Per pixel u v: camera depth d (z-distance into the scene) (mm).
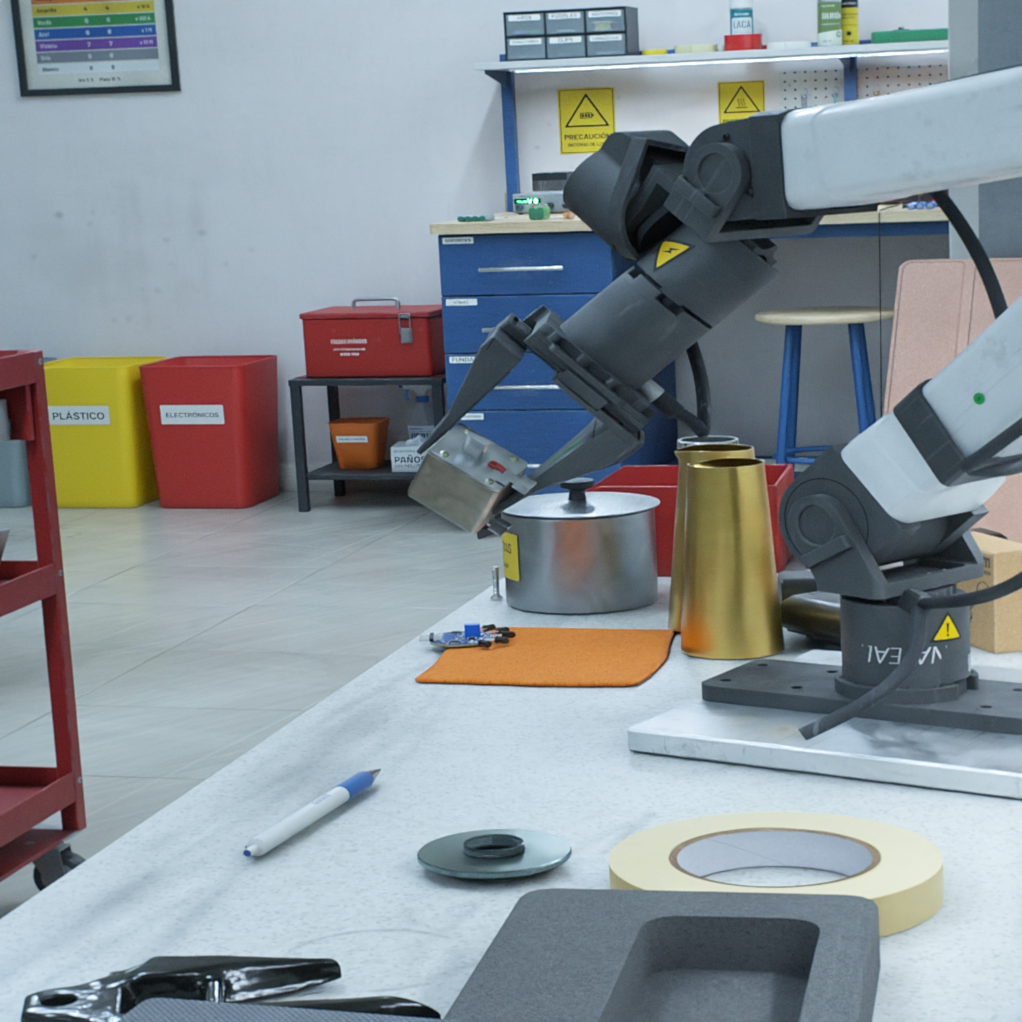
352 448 6566
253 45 6689
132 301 6942
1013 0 1784
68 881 1057
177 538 6198
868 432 1206
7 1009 906
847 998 810
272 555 5893
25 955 964
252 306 6854
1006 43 1792
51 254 6973
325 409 6865
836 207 1260
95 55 6801
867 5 6256
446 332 6003
